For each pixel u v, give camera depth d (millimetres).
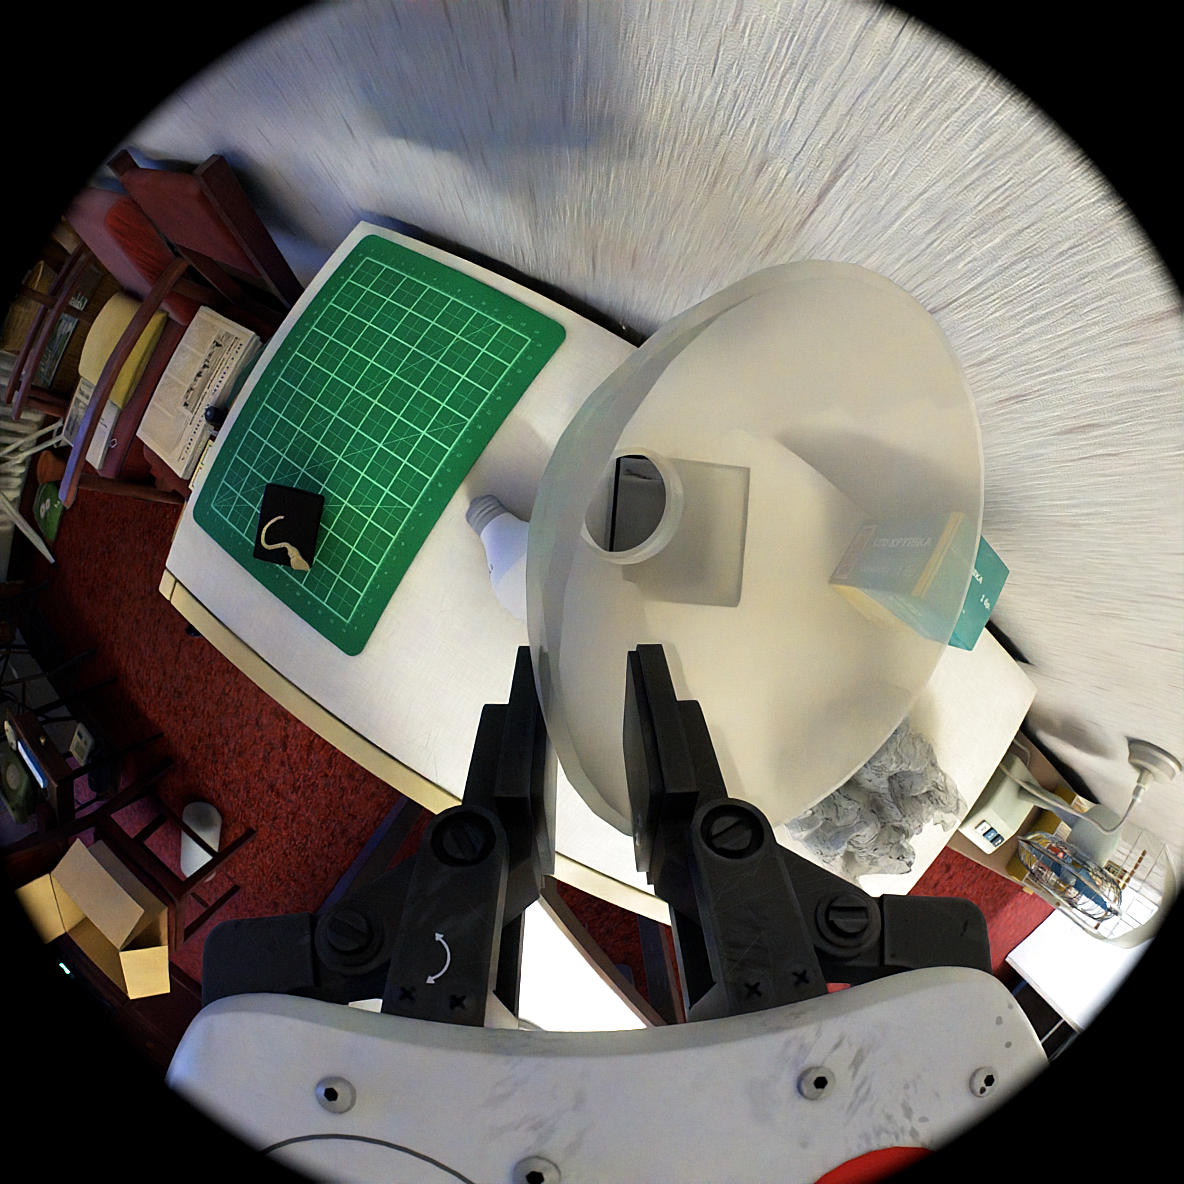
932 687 337
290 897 1184
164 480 770
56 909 451
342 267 290
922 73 50
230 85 127
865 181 104
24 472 922
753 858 53
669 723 73
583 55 99
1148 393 77
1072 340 94
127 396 597
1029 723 515
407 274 294
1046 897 444
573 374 308
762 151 117
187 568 310
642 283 256
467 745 328
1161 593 132
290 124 182
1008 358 128
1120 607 175
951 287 121
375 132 184
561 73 112
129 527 1061
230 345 571
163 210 287
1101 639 217
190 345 566
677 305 260
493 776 72
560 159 171
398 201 272
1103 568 169
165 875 763
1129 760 261
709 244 189
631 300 283
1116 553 151
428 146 190
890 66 54
